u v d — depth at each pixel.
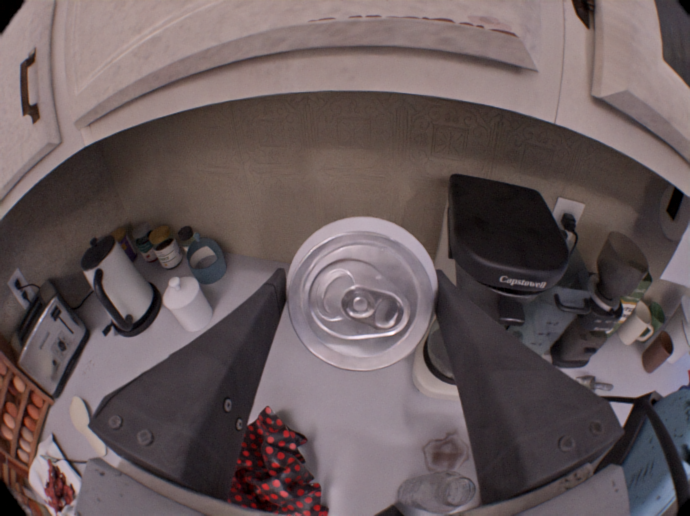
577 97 0.091
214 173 0.574
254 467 0.324
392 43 0.098
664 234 0.253
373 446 0.380
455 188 0.340
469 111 0.367
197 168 0.574
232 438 0.059
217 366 0.064
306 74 0.128
